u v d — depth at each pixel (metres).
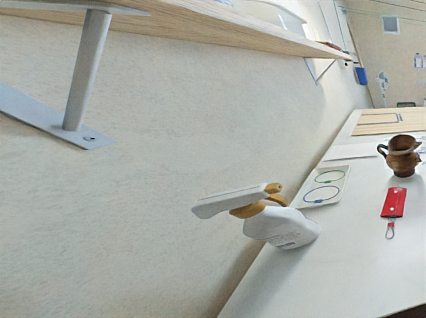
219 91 0.315
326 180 0.501
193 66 0.278
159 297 0.200
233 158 0.319
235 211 0.215
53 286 0.143
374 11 2.363
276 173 0.423
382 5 2.327
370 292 0.254
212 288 0.252
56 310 0.142
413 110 1.318
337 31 1.381
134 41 0.216
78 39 0.175
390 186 0.482
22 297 0.131
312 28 0.836
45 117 0.150
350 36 2.032
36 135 0.147
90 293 0.158
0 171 0.131
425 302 0.244
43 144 0.149
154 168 0.214
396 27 2.498
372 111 1.273
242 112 0.356
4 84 0.136
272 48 0.370
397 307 0.238
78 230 0.158
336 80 1.103
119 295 0.173
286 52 0.467
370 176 0.525
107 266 0.169
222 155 0.300
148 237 0.199
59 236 0.149
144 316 0.187
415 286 0.261
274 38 0.240
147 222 0.200
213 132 0.292
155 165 0.215
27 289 0.133
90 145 0.170
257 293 0.251
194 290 0.232
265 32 0.203
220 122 0.306
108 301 0.167
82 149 0.167
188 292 0.225
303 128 0.589
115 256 0.175
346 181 0.501
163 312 0.201
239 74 0.365
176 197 0.230
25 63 0.147
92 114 0.176
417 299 0.247
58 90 0.160
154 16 0.139
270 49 0.392
